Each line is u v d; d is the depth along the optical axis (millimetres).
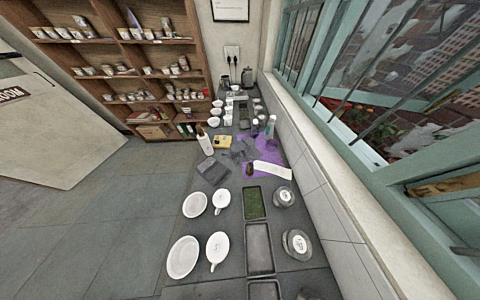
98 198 1282
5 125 967
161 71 1225
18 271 897
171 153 1748
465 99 559
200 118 1635
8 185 1374
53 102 1187
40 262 932
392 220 257
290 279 320
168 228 1098
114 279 874
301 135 473
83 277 879
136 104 1587
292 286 312
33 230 1076
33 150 1101
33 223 1114
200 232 391
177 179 1451
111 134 1695
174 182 1423
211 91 1364
